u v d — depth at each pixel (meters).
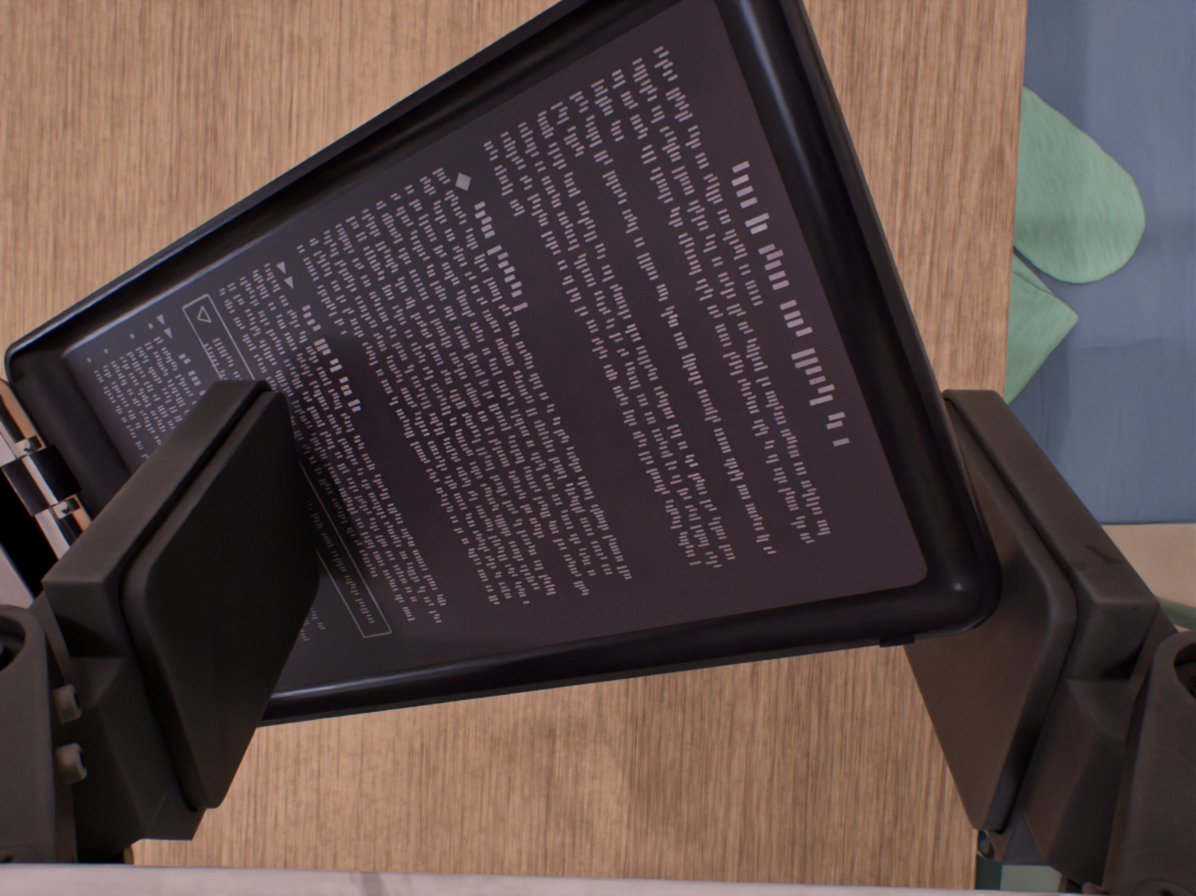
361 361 0.105
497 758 0.335
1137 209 0.594
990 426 0.095
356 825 0.338
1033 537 0.080
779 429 0.087
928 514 0.084
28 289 0.336
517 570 0.108
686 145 0.080
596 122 0.082
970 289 0.324
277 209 0.100
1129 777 0.062
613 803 0.334
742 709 0.331
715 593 0.098
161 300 0.114
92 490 0.133
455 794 0.336
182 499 0.086
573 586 0.105
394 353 0.102
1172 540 1.050
